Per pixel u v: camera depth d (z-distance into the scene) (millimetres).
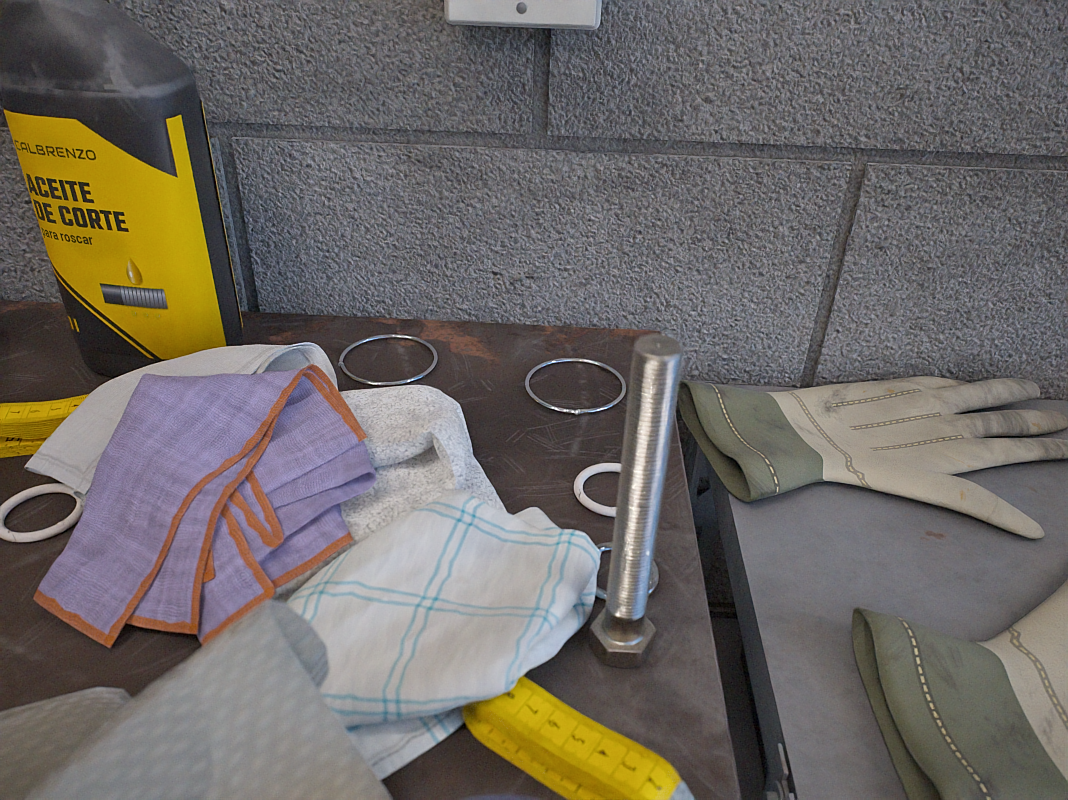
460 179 541
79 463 402
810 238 552
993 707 367
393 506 382
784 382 612
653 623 365
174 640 351
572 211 550
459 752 311
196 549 350
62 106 422
